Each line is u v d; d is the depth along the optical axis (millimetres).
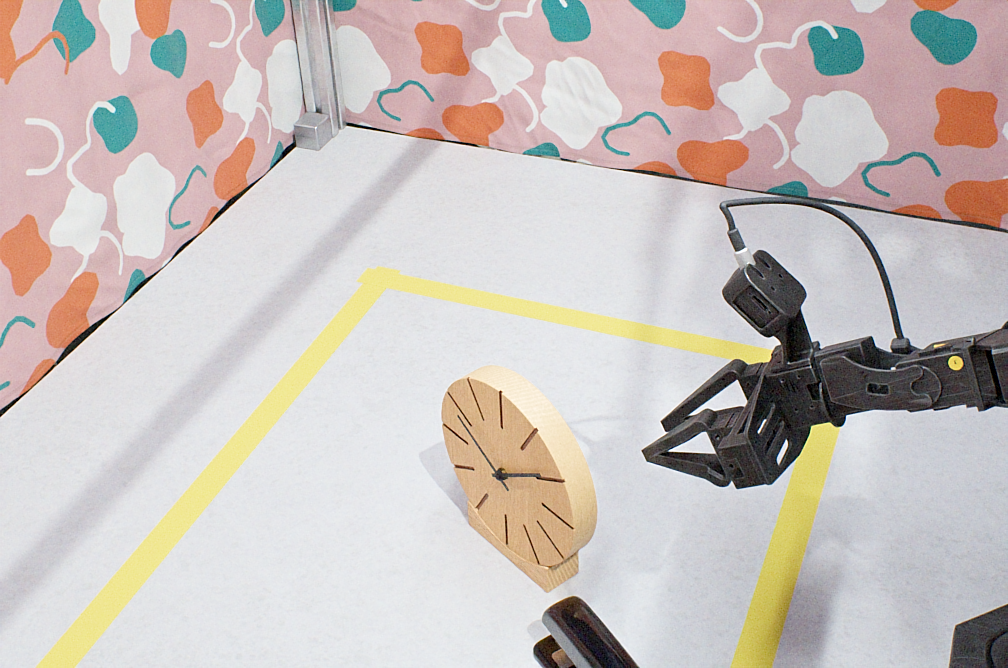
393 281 1431
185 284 1444
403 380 1282
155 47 1387
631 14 1503
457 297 1400
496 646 999
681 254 1455
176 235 1499
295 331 1360
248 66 1568
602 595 1038
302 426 1229
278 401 1262
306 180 1633
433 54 1641
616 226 1511
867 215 1509
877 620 1005
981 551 1061
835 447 1174
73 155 1292
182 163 1476
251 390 1279
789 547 1073
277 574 1071
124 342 1355
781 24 1438
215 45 1499
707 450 1178
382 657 994
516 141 1662
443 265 1455
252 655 1001
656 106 1564
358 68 1706
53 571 1084
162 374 1306
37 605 1053
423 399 1256
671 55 1517
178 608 1044
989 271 1402
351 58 1703
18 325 1262
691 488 1137
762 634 998
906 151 1465
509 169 1636
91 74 1301
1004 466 1145
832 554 1065
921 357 809
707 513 1110
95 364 1325
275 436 1219
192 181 1499
